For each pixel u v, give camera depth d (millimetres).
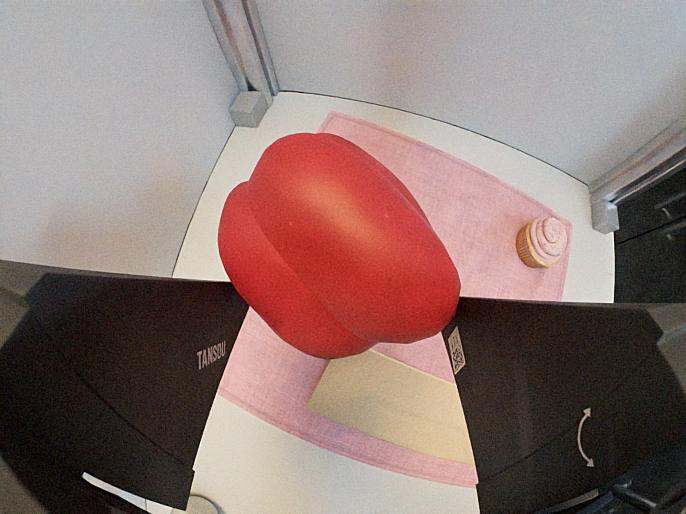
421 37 216
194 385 61
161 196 243
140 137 185
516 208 308
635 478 248
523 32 159
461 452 240
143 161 200
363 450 249
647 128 157
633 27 71
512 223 303
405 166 320
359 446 251
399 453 248
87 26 72
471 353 77
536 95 226
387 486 238
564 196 314
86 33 75
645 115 145
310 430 255
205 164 305
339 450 250
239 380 267
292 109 343
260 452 249
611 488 313
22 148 69
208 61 227
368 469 244
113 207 179
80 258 150
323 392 260
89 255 161
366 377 264
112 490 155
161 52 159
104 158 152
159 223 251
